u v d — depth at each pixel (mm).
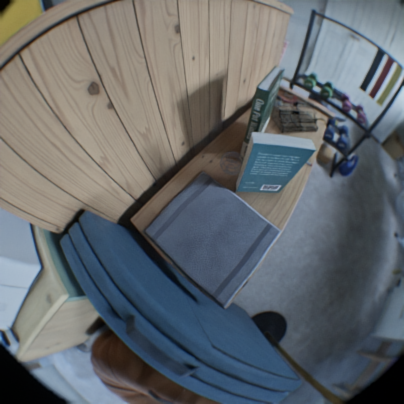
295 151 248
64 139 172
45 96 110
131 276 200
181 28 204
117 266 203
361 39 564
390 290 369
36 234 189
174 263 322
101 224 265
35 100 99
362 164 1007
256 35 371
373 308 376
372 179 921
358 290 506
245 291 633
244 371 106
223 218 374
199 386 89
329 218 794
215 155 477
